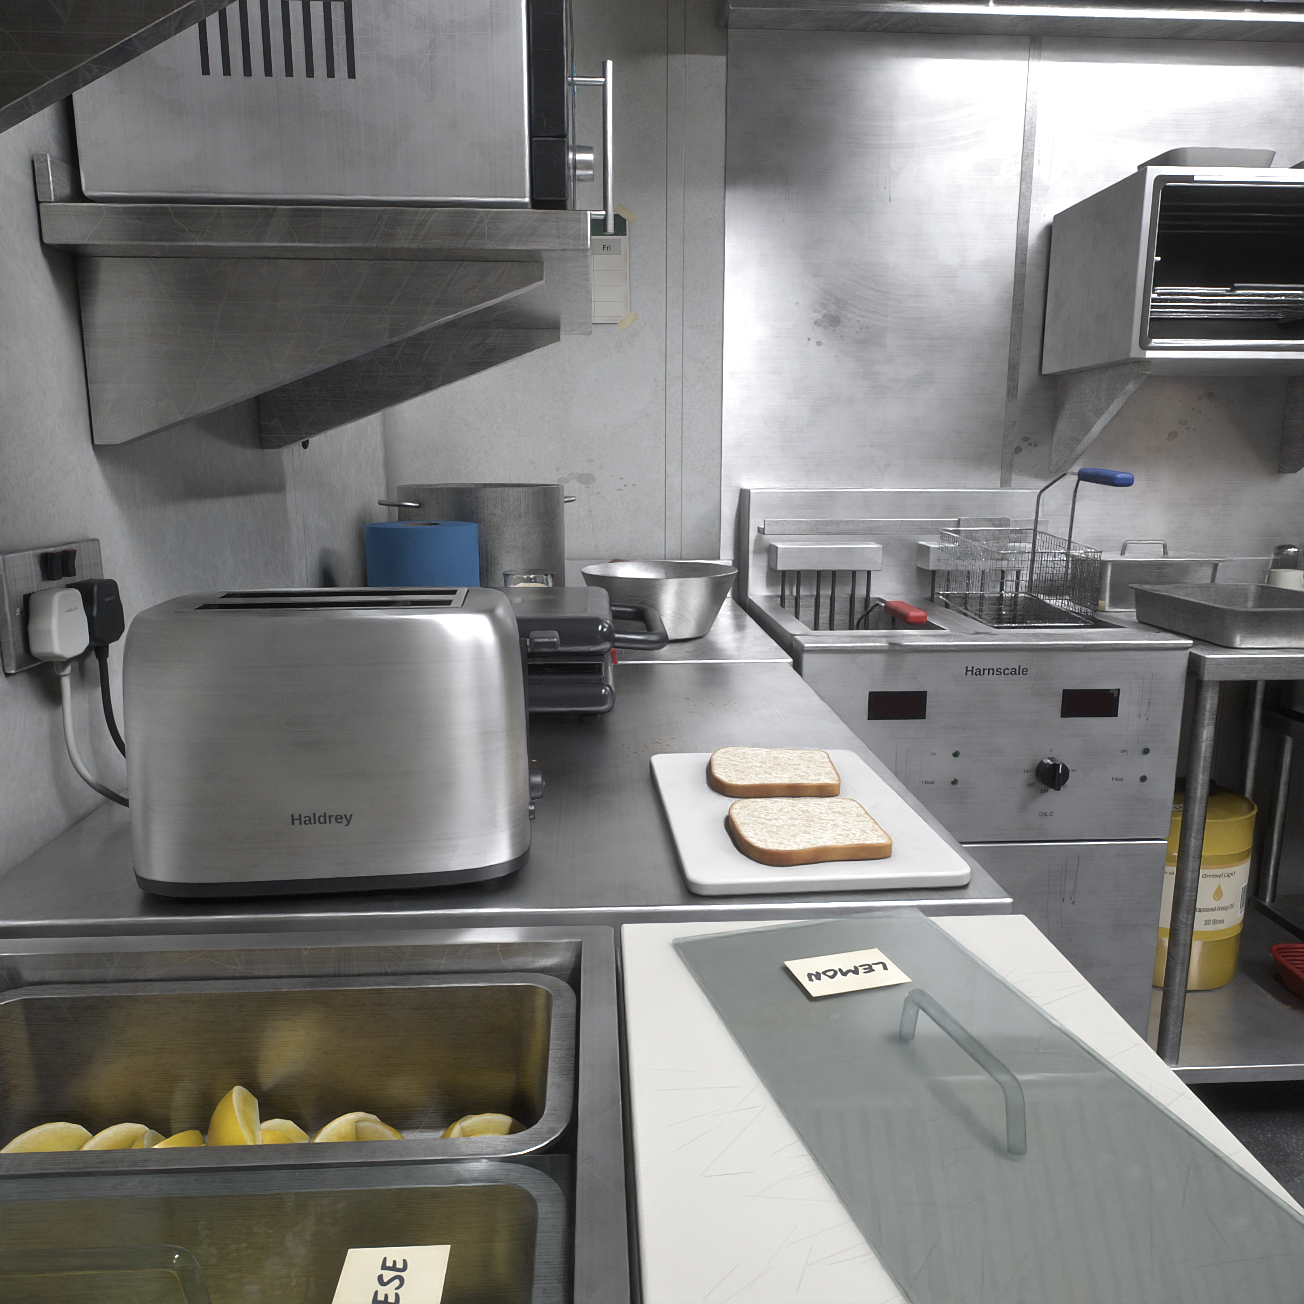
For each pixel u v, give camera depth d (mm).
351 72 791
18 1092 596
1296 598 1744
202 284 829
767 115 1968
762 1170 417
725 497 2106
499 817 684
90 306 827
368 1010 607
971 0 1865
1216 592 1845
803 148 1983
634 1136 439
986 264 2044
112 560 886
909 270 2038
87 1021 598
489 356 1273
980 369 2084
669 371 2053
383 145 802
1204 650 1552
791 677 1356
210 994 600
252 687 638
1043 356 2071
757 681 1332
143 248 789
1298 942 2102
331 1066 610
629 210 1986
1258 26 1922
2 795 718
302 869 662
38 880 701
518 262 839
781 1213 393
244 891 661
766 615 1800
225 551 1158
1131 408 2116
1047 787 1565
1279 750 2235
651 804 857
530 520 1734
